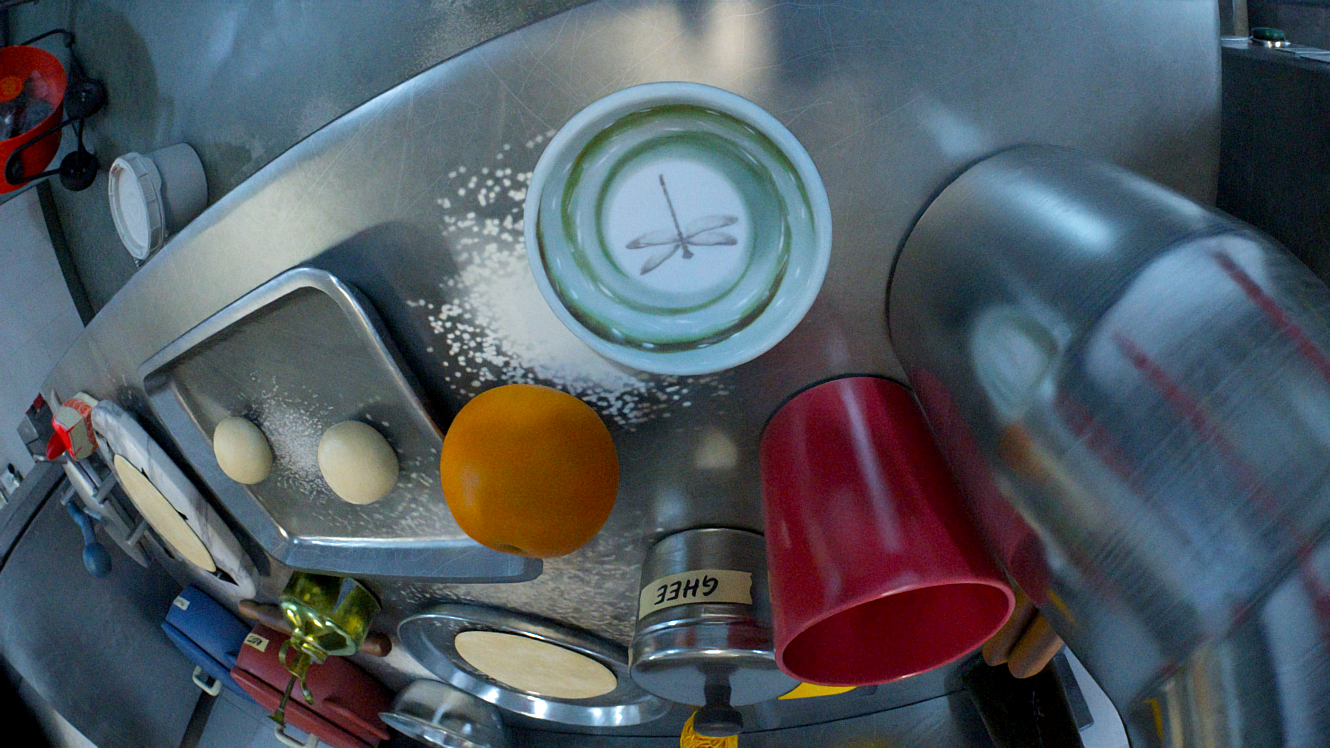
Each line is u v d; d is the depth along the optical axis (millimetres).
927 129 164
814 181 143
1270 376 56
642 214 159
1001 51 153
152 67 703
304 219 159
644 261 166
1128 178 118
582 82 150
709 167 154
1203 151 170
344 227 163
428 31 848
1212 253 77
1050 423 88
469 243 170
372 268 171
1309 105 152
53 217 727
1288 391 52
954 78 156
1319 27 412
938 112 161
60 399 201
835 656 155
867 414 179
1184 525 57
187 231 152
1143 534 63
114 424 164
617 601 274
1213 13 143
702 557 220
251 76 807
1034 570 88
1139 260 87
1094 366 83
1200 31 147
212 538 211
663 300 172
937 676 377
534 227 143
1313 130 154
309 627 218
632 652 188
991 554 130
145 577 327
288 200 155
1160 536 60
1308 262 176
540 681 331
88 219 825
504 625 258
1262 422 53
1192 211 92
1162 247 86
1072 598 75
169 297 166
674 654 175
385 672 380
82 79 542
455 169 158
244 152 885
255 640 302
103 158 757
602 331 164
